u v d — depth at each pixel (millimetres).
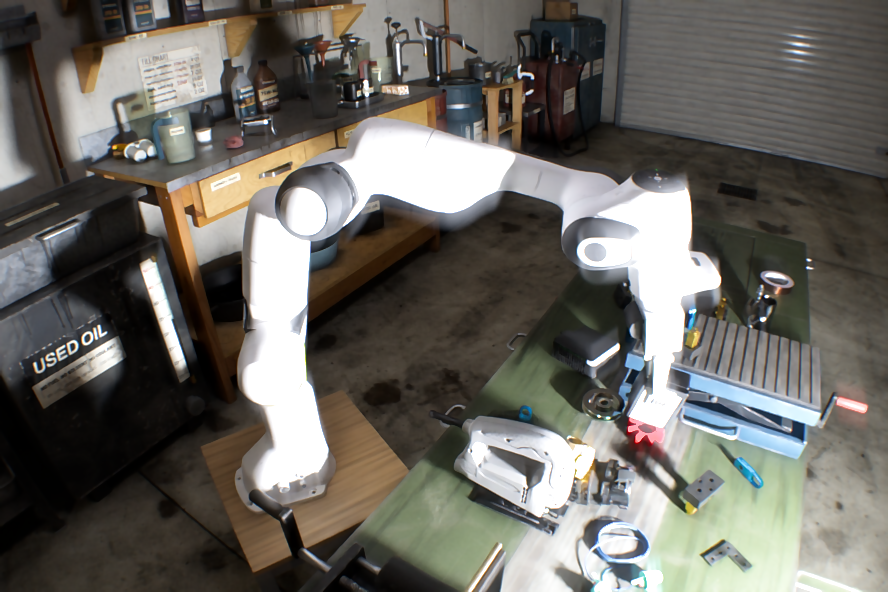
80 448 1471
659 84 4908
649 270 695
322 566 779
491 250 2976
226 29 2107
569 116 4377
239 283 2317
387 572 352
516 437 806
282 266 827
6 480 1453
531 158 771
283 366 864
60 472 1427
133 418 1617
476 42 3820
